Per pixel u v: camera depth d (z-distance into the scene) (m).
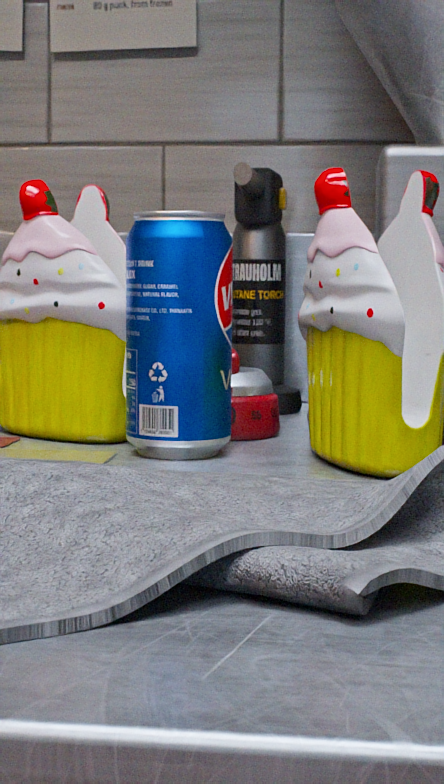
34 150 0.985
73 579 0.372
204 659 0.320
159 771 0.271
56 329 0.710
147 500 0.423
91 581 0.368
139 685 0.299
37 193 0.711
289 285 0.938
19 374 0.733
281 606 0.371
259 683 0.302
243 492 0.534
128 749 0.271
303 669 0.313
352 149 0.951
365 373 0.594
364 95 0.946
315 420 0.652
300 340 0.941
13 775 0.275
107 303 0.689
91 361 0.701
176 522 0.389
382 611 0.367
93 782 0.273
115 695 0.292
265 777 0.267
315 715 0.280
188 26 0.951
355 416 0.605
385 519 0.407
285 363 0.944
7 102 0.984
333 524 0.416
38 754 0.274
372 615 0.362
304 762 0.266
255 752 0.268
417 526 0.438
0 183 0.991
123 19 0.957
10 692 0.294
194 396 0.647
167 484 0.446
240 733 0.270
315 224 0.960
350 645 0.333
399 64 0.762
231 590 0.380
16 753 0.275
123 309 0.690
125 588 0.357
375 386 0.591
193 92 0.964
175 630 0.346
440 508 0.443
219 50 0.958
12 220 0.992
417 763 0.263
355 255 0.595
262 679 0.305
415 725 0.275
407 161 0.759
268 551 0.373
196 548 0.367
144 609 0.367
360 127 0.949
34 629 0.335
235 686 0.299
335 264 0.606
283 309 0.879
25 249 0.712
